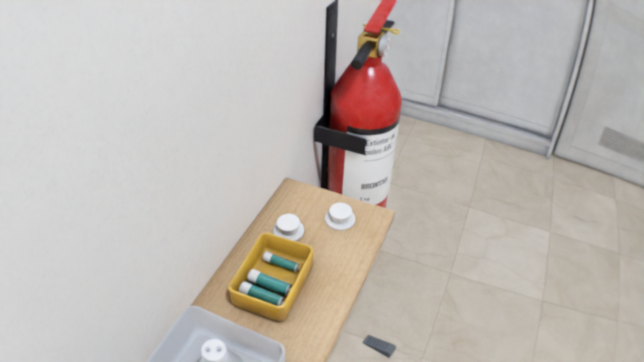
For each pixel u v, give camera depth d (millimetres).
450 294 1687
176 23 347
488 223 1961
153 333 439
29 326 272
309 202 620
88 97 285
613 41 1788
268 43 500
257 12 457
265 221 594
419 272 1769
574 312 1583
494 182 2164
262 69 506
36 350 281
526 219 1976
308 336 471
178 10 344
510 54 2114
